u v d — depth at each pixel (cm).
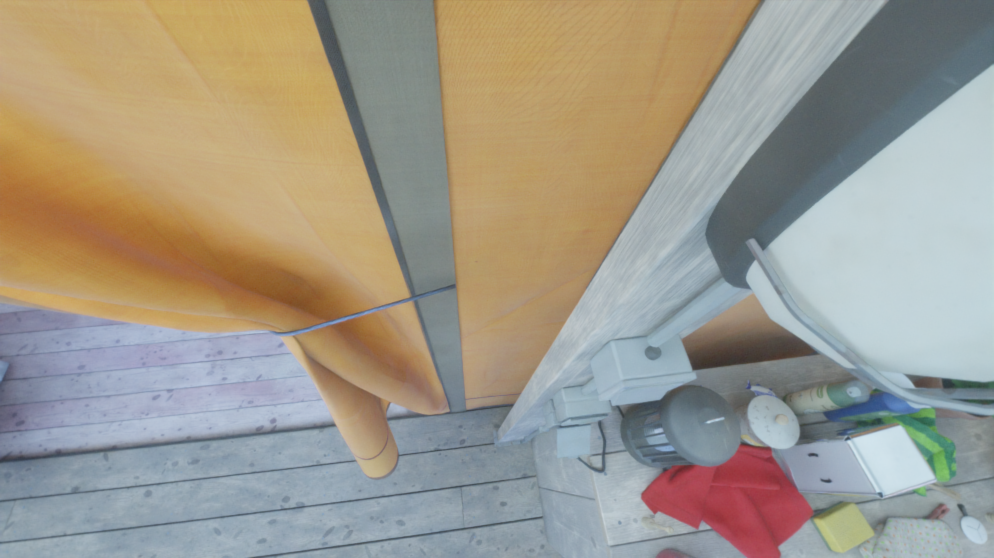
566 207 41.8
